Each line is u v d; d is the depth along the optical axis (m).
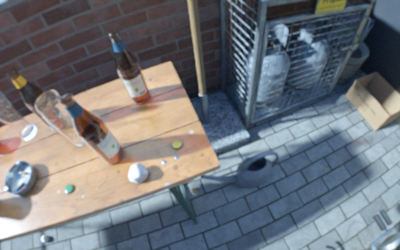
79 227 1.164
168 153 0.568
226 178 1.165
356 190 1.148
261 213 1.151
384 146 1.290
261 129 1.480
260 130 1.476
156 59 1.282
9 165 0.580
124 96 0.708
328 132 1.412
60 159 0.581
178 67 1.394
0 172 0.566
